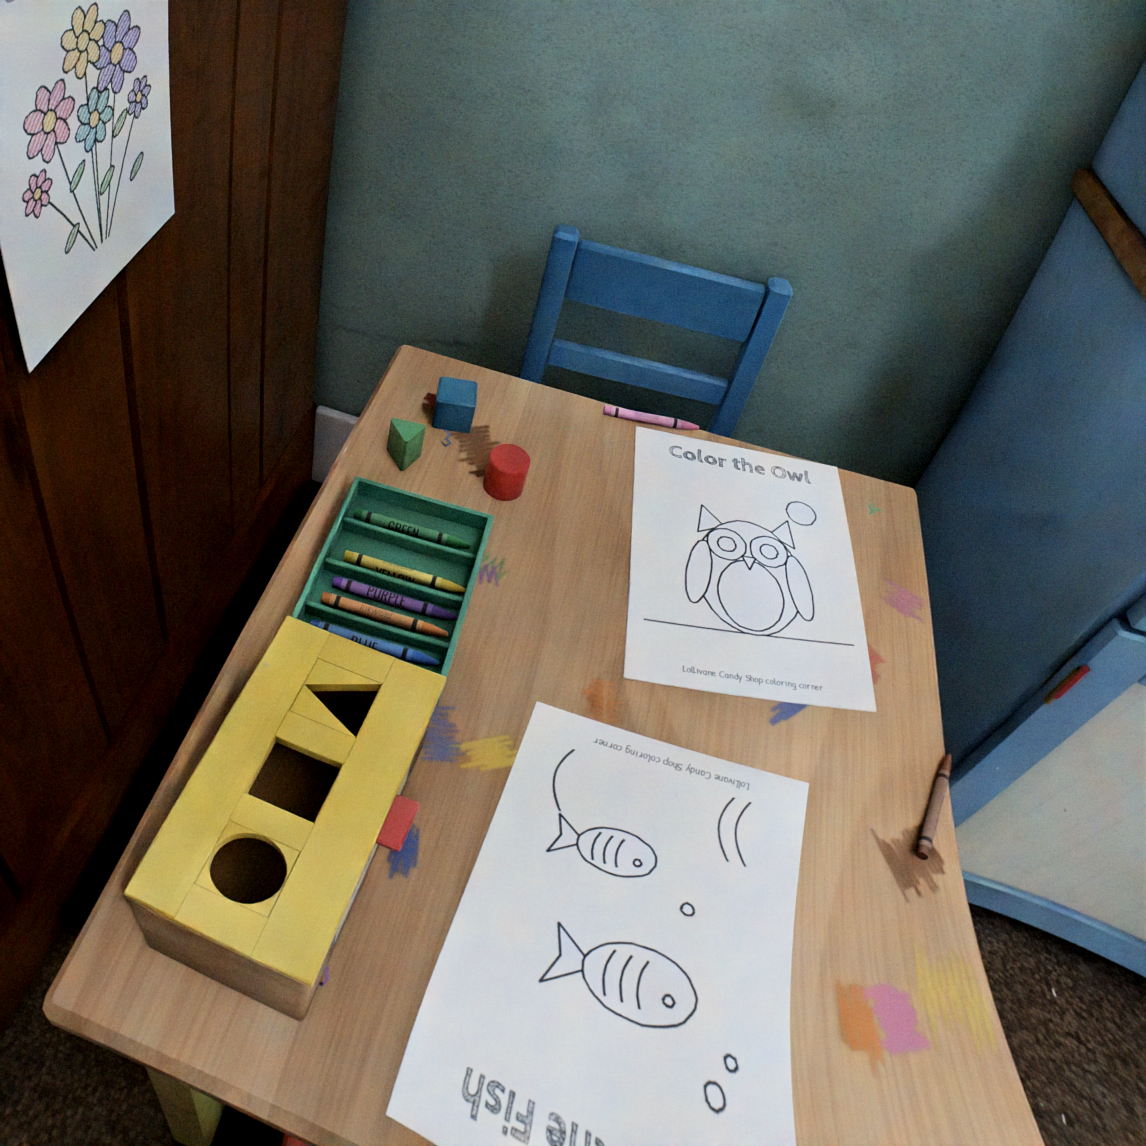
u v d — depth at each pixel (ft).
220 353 3.002
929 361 3.381
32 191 1.670
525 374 3.597
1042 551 2.414
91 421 2.233
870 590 2.292
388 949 1.411
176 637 3.209
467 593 2.062
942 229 3.087
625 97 3.176
